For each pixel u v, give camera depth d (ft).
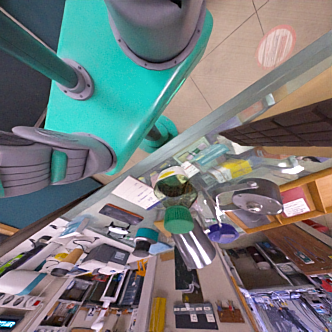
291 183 0.735
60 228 1.165
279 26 2.097
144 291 3.631
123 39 0.549
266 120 0.289
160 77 0.657
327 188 0.770
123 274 9.442
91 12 0.530
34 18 1.548
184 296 0.843
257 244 6.982
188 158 0.640
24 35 0.398
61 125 0.832
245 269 6.956
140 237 1.029
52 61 0.495
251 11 2.014
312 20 2.048
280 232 4.942
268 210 0.526
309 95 0.354
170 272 3.772
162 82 0.670
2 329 1.628
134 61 0.618
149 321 2.941
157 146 3.153
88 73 0.654
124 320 8.372
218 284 2.791
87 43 0.588
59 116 0.797
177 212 0.261
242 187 0.579
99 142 0.856
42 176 0.534
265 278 6.156
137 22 0.427
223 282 2.770
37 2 1.455
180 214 0.253
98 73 0.656
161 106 0.793
